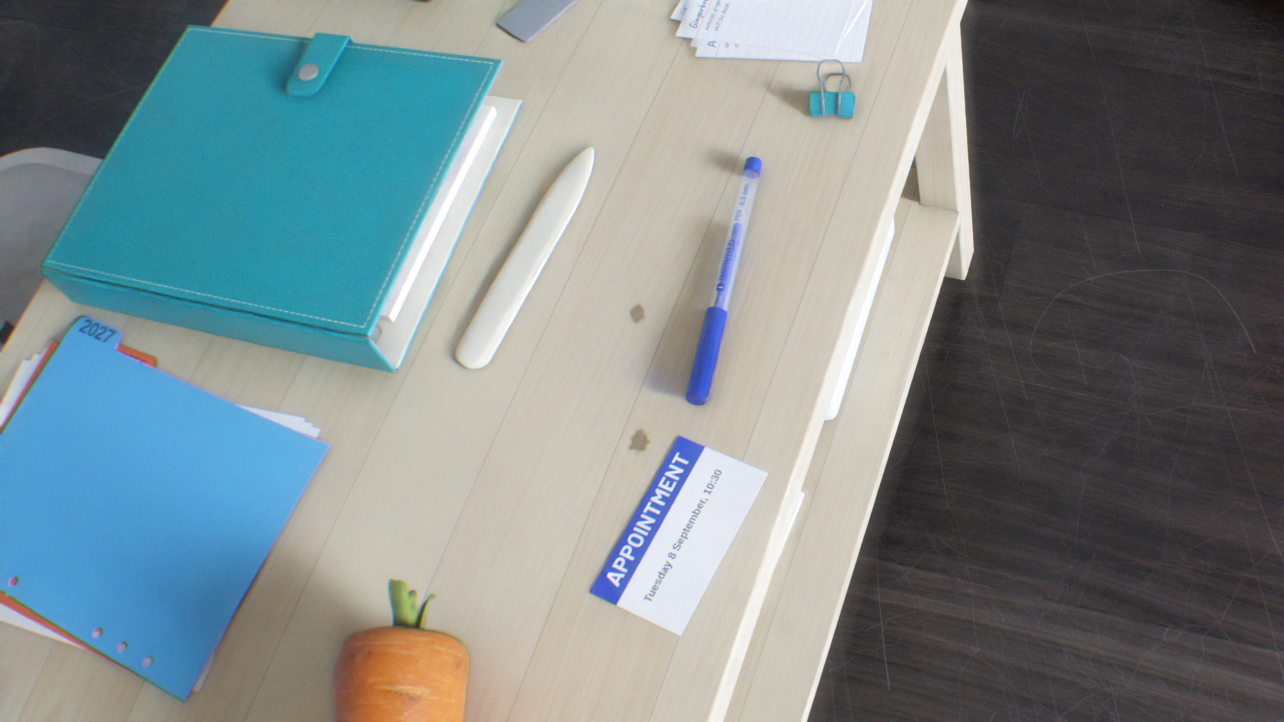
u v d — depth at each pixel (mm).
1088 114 1295
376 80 721
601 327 670
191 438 644
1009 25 1365
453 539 610
